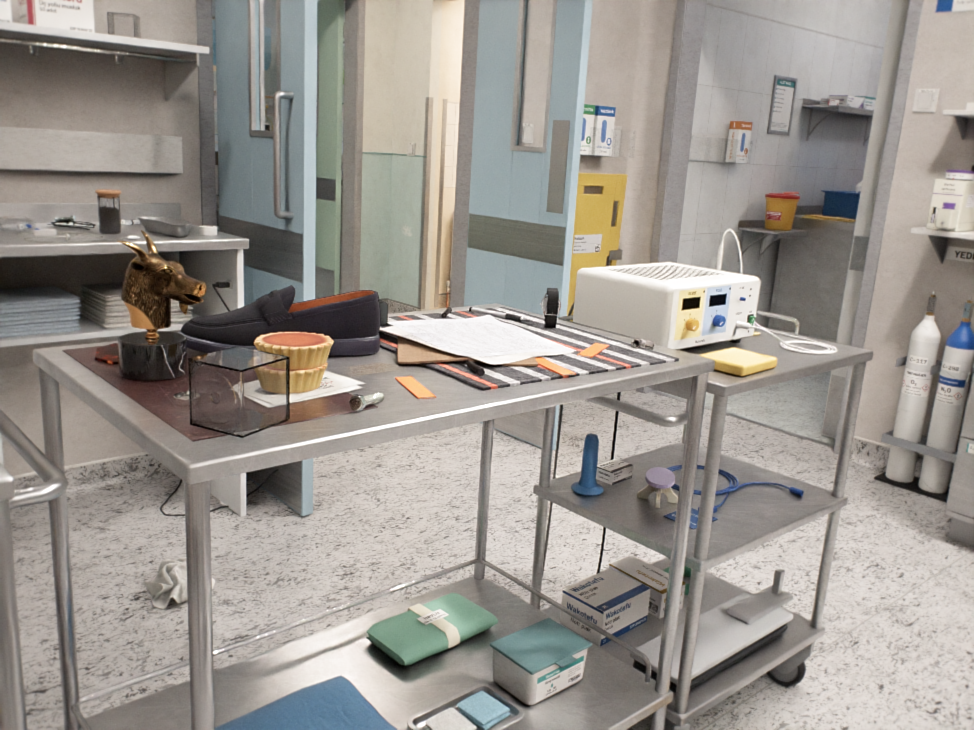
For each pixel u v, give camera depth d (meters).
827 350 1.829
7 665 0.840
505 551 2.694
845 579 2.645
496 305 1.802
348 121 5.818
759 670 1.854
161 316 1.123
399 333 1.451
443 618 1.714
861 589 2.589
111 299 2.603
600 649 1.710
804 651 2.033
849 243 5.120
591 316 1.793
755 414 4.305
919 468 3.530
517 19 3.417
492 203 3.657
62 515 1.304
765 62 4.987
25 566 2.436
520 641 1.583
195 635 0.911
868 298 3.597
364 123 5.801
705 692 1.762
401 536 2.753
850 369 3.692
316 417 1.015
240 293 2.647
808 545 2.865
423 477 3.246
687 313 1.685
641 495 1.873
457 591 1.898
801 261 5.361
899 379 3.549
